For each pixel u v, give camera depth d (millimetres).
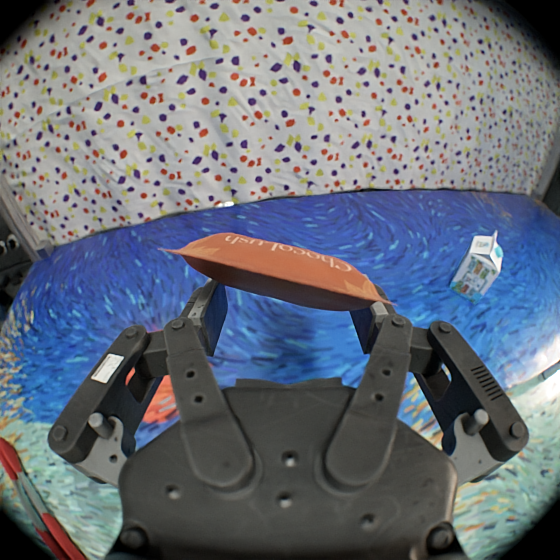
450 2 206
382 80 384
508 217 524
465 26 245
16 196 378
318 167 518
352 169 541
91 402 55
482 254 292
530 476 131
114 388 63
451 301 348
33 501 117
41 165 357
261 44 316
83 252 482
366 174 563
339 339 322
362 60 349
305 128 450
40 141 321
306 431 52
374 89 401
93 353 311
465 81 365
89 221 509
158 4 211
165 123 393
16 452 172
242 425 54
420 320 331
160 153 440
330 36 308
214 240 97
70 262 462
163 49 283
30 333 328
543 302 319
